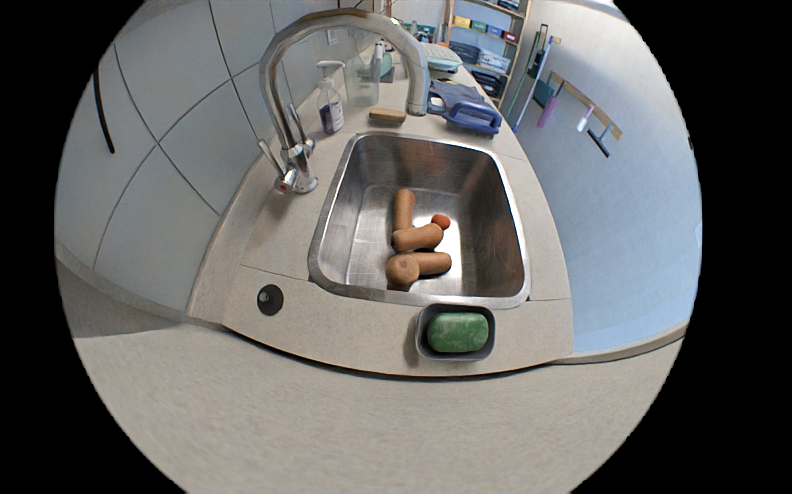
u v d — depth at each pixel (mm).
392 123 461
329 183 356
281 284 260
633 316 281
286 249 288
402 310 244
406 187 561
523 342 208
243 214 275
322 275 266
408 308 245
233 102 201
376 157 489
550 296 239
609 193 564
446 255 409
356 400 129
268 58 143
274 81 177
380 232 490
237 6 102
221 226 229
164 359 56
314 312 242
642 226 317
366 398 138
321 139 431
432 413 108
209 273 205
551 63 803
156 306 116
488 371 194
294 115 270
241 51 168
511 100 1610
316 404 104
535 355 194
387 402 132
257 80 232
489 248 392
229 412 52
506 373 221
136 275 90
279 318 235
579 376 97
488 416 88
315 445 52
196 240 188
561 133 947
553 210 1113
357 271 439
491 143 436
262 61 145
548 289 245
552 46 690
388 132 438
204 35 91
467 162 454
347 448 55
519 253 285
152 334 71
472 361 204
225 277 239
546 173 1192
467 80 725
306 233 303
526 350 201
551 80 889
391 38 128
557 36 566
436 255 408
